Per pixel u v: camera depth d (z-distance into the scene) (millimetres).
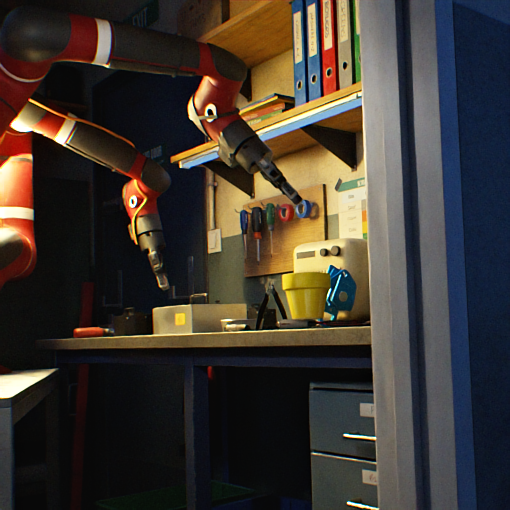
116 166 2132
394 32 821
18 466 3686
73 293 3593
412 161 815
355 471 1287
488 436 801
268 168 1667
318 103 1954
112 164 2129
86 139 2073
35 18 1396
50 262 3530
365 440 1215
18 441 3566
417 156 809
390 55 825
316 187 2355
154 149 3265
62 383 2223
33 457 3901
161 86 3228
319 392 1363
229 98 1700
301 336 1295
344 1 1895
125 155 2134
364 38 875
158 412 3196
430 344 790
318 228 2344
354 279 1889
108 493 3527
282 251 2481
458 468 764
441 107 789
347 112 2024
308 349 1336
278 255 2497
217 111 1694
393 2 823
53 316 3520
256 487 2589
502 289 837
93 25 1461
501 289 836
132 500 2307
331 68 1927
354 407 1292
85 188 3673
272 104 2190
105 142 2102
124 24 1508
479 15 847
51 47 1422
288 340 1323
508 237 853
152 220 2282
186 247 3045
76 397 3530
